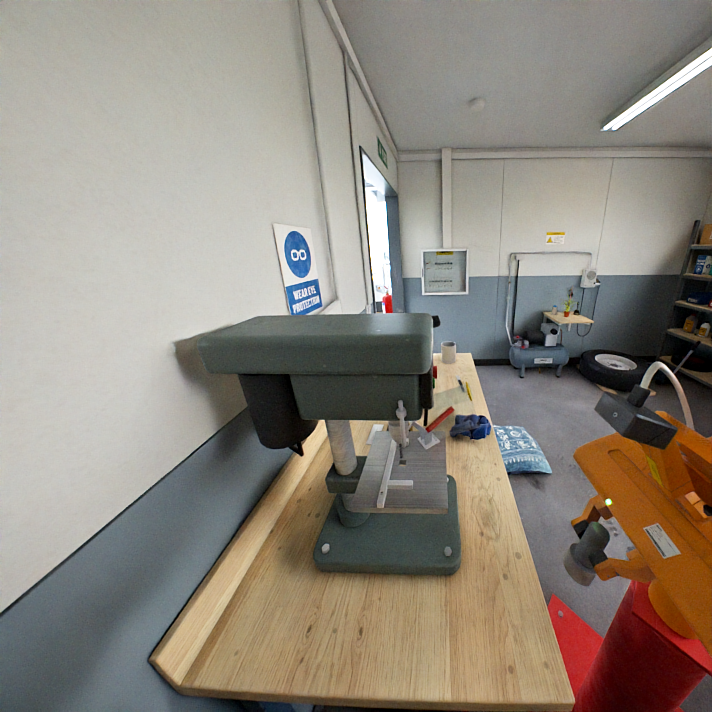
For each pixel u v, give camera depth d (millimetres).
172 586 359
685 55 1231
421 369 364
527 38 1137
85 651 263
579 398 2481
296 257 721
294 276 711
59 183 255
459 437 851
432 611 426
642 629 492
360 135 1338
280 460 634
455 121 1918
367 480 481
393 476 490
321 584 465
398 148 2419
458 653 377
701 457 192
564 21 1046
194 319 413
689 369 2732
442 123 1946
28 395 233
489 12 1003
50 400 248
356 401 414
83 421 273
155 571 338
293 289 706
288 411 435
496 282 2906
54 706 238
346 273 1136
